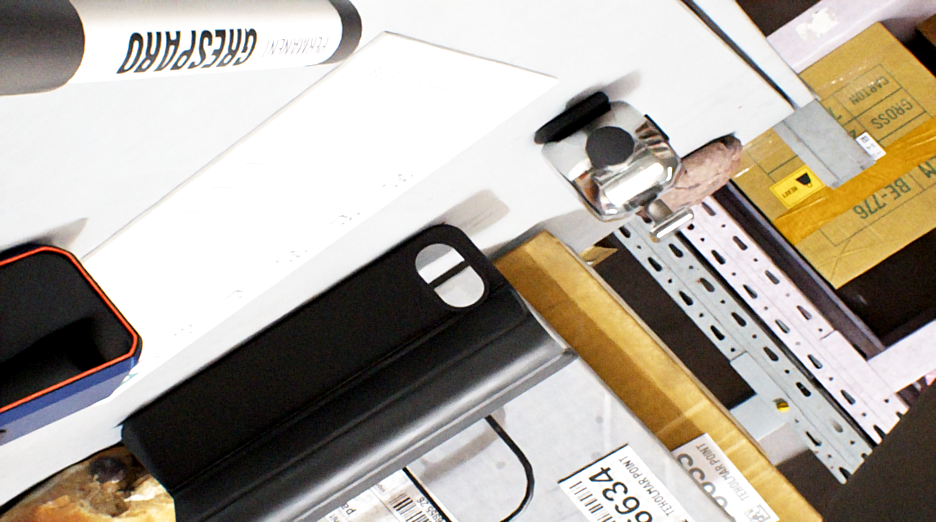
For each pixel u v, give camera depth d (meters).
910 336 1.946
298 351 0.621
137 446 0.626
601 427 0.736
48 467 0.630
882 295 2.472
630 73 0.571
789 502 0.763
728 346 2.009
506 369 0.583
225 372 0.623
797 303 1.985
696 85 0.669
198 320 0.531
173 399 0.624
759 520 0.766
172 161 0.371
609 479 0.738
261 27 0.288
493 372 0.583
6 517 0.645
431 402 0.585
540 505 0.748
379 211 0.545
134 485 0.656
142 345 0.363
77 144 0.326
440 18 0.387
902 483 0.081
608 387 0.739
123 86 0.312
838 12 1.969
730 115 0.801
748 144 2.070
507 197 0.658
